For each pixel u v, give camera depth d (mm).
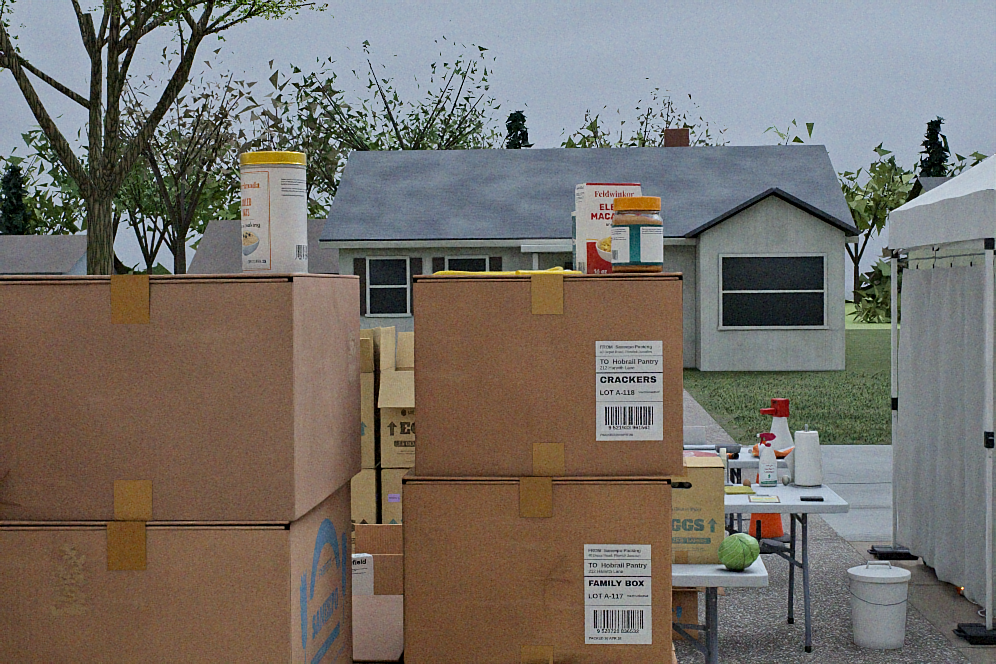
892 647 7569
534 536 2292
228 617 1883
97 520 1899
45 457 1895
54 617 1894
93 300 1886
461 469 2307
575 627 2292
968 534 8259
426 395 2306
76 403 1890
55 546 1891
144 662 1890
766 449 8086
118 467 1889
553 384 2296
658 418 2289
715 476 5838
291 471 1875
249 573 1880
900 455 9994
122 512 1890
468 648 2304
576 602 2291
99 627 1891
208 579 1882
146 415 1885
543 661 2297
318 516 2087
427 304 2302
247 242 2225
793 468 8103
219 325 1875
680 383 2286
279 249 2212
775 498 7613
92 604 1891
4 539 1895
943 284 8982
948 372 8687
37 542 1893
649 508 2280
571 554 2289
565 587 2291
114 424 1888
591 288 2289
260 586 1879
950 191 9109
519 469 2302
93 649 1892
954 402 8643
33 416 1894
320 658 2089
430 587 2304
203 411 1879
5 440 1898
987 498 7734
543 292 2292
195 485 1883
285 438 1874
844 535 10992
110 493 1891
